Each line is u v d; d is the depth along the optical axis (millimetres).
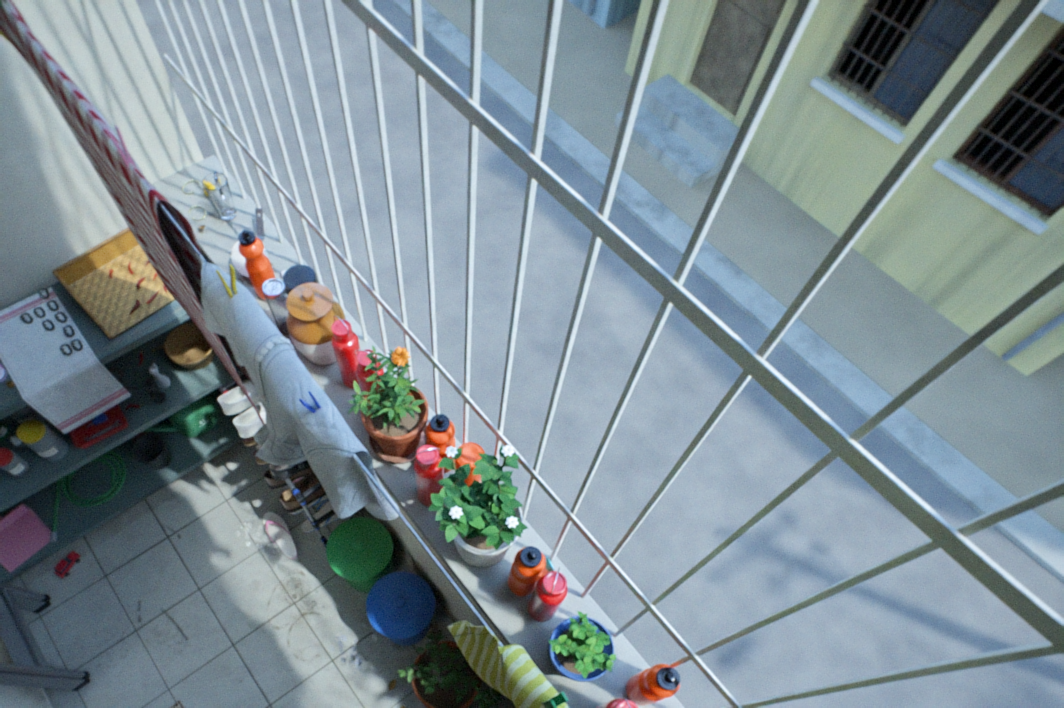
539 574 1405
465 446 1407
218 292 907
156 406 2322
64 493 2587
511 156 752
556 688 1438
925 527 570
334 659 2450
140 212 1172
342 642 2475
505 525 1285
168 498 2705
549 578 1302
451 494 1296
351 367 1643
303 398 820
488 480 1298
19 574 2573
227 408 2192
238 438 2710
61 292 2054
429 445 1417
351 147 1125
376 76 918
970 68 374
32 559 2494
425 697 2197
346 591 2553
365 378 1537
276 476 2102
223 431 2718
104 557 2602
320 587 2559
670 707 1423
